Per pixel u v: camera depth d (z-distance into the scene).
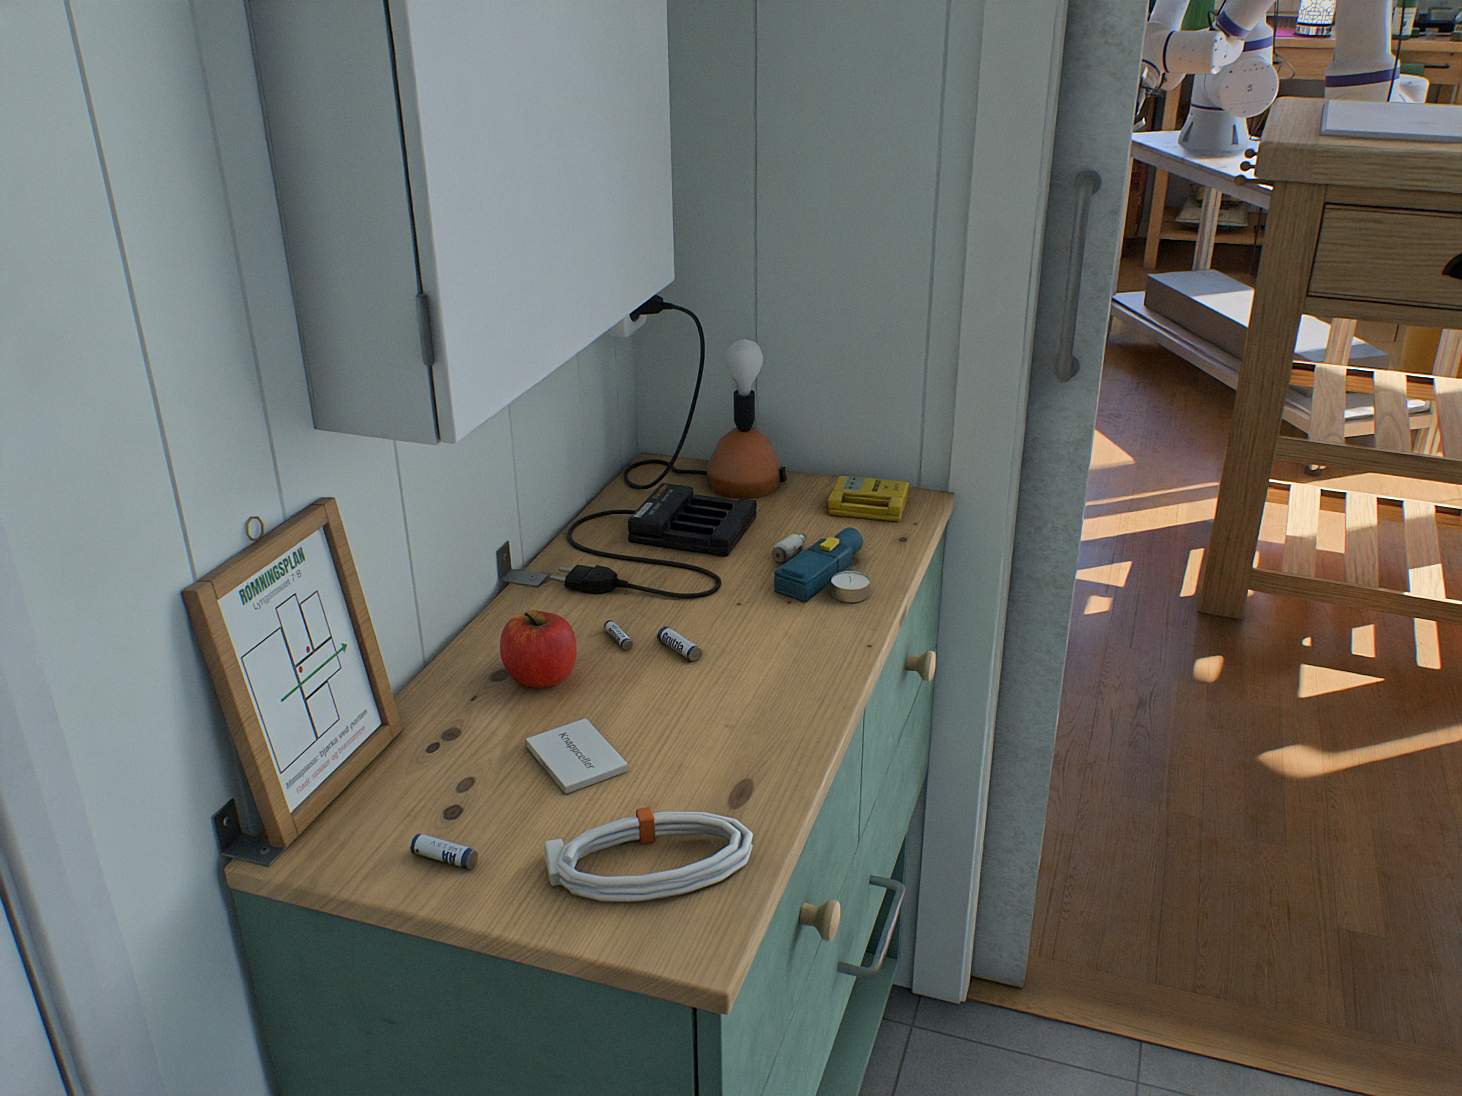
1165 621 2.796
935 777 1.710
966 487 1.517
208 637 0.901
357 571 1.092
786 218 1.456
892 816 1.455
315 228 0.928
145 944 0.910
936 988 1.869
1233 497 2.693
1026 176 1.346
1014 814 1.757
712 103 1.427
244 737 0.933
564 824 0.997
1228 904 2.042
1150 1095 1.730
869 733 1.242
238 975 1.016
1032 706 1.676
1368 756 2.373
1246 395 2.596
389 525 1.128
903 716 1.428
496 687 1.163
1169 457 3.555
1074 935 1.987
